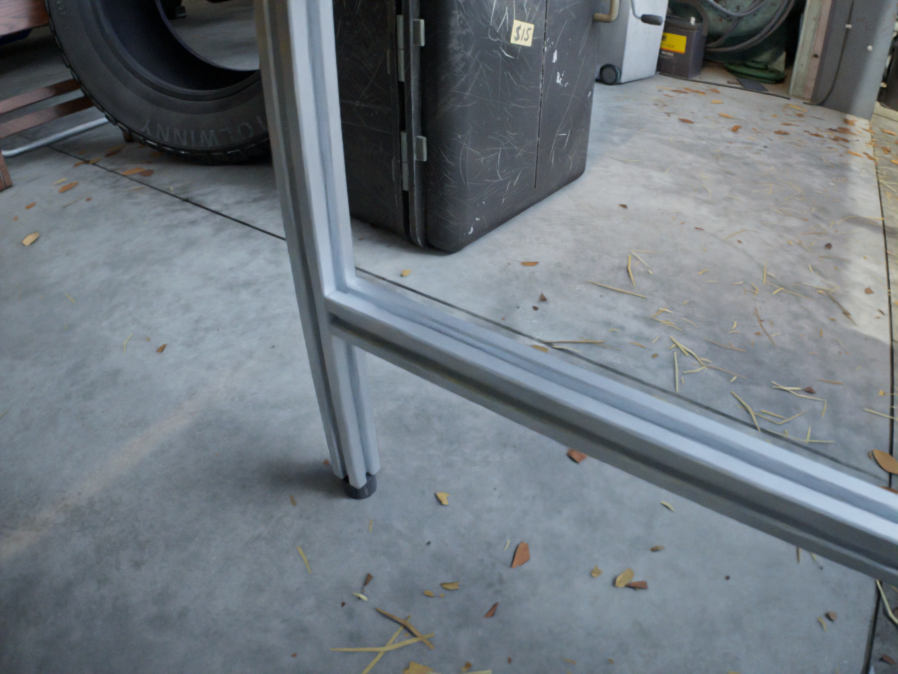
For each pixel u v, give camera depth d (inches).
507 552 17.39
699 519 18.19
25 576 15.20
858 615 14.63
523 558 17.09
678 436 10.17
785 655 13.93
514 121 30.73
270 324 26.96
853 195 42.58
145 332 26.29
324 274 13.49
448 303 28.57
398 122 28.14
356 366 15.94
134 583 15.66
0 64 127.03
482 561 17.12
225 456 20.26
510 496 19.19
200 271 30.94
